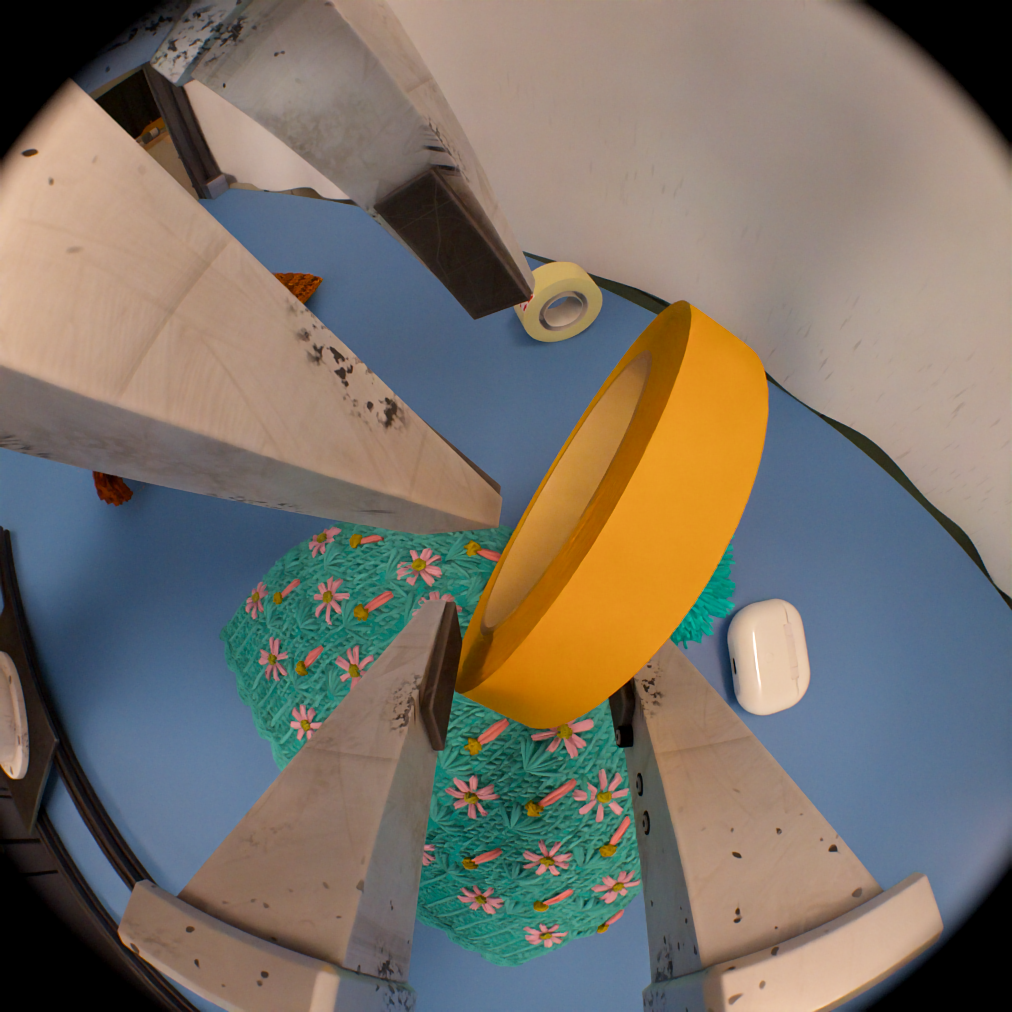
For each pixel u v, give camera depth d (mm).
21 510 261
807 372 242
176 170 1516
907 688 180
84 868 122
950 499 209
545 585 69
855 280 167
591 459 145
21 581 228
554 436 256
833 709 184
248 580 228
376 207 59
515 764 138
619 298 303
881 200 118
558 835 131
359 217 375
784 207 175
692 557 57
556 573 66
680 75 138
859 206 133
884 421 229
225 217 431
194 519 245
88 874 120
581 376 273
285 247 365
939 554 212
